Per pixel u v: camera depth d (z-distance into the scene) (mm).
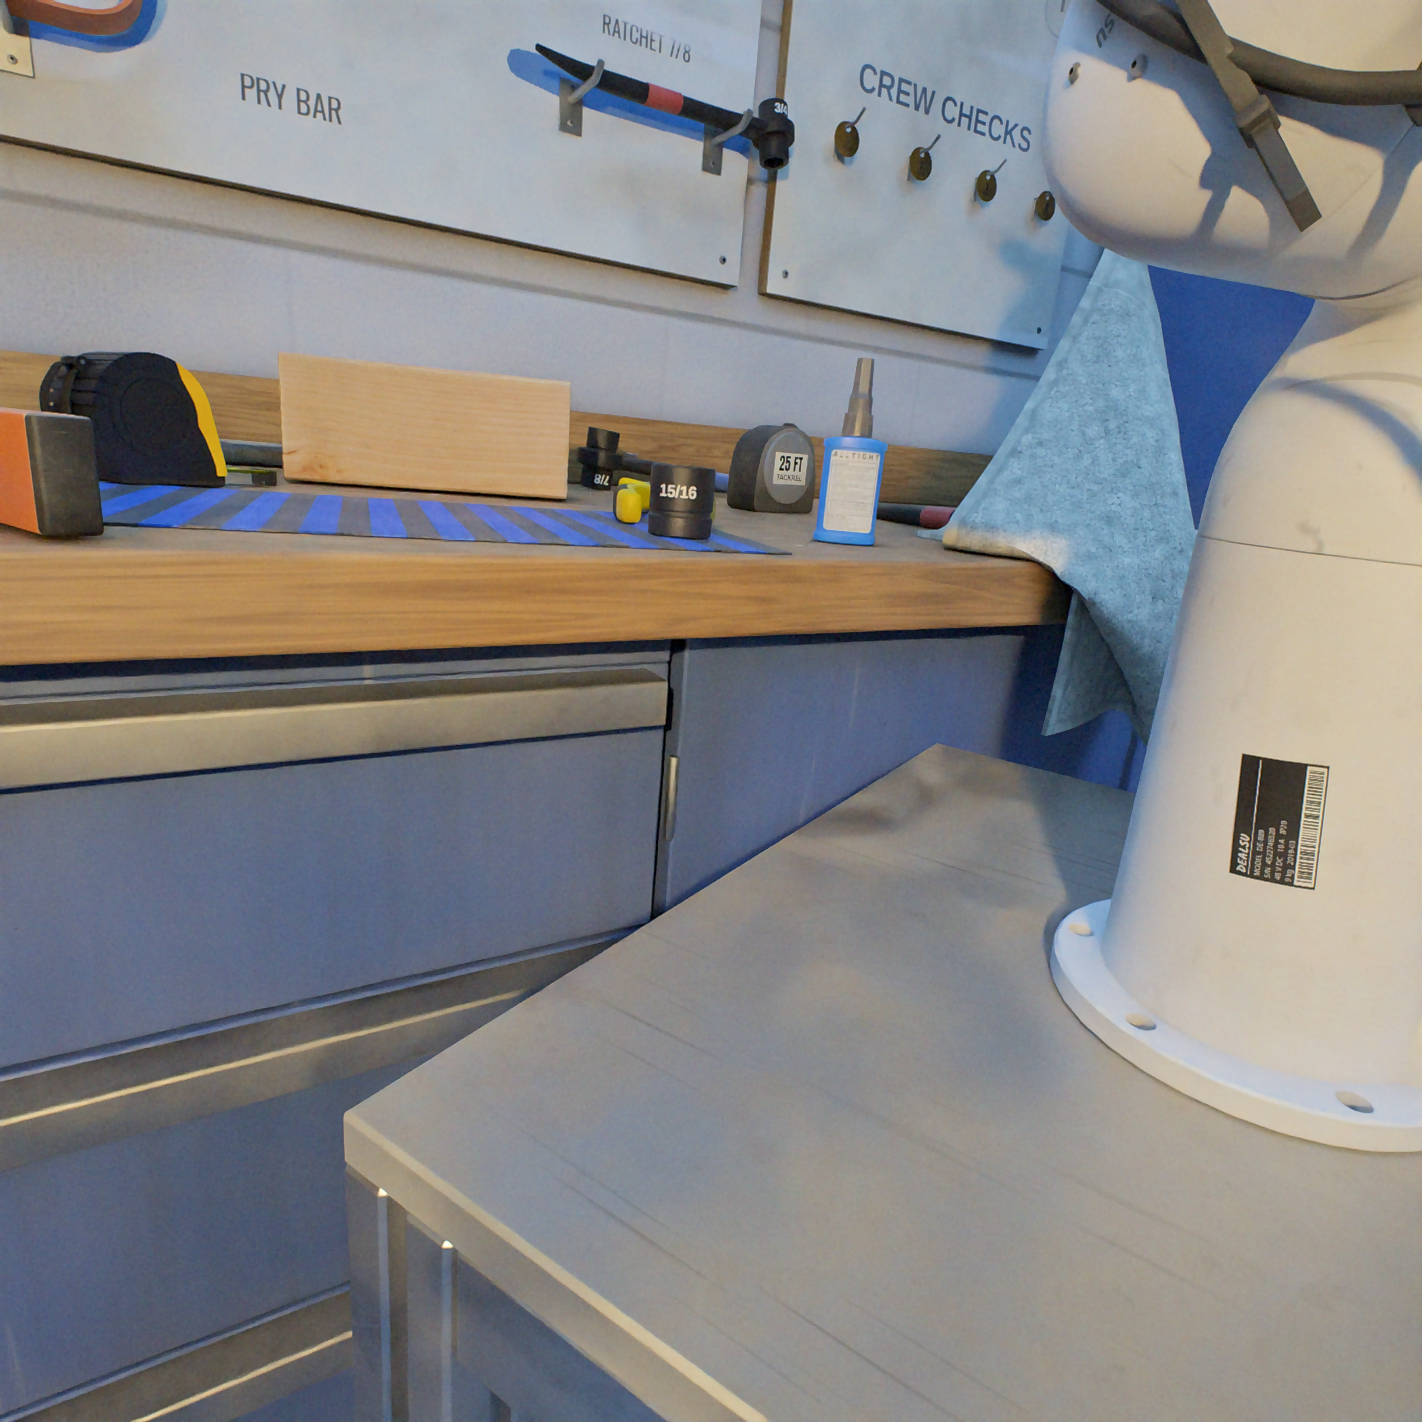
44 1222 387
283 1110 431
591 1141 220
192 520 380
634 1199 204
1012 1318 183
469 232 894
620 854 492
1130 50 190
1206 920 260
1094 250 1369
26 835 343
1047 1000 297
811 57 1024
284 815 392
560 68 890
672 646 489
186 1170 414
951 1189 215
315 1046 402
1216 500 259
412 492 668
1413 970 242
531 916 473
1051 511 550
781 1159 220
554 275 963
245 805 382
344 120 810
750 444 794
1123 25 191
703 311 1064
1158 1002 275
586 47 897
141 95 733
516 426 674
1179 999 269
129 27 718
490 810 443
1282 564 235
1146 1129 241
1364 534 220
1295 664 235
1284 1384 175
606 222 956
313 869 405
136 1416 411
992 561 530
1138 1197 218
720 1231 198
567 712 421
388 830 419
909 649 564
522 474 683
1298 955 246
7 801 337
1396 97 163
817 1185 213
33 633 294
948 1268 194
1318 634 230
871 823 431
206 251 800
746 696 507
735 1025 270
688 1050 257
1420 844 231
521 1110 228
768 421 1154
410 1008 431
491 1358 209
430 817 428
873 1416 162
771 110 973
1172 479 548
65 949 362
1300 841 240
